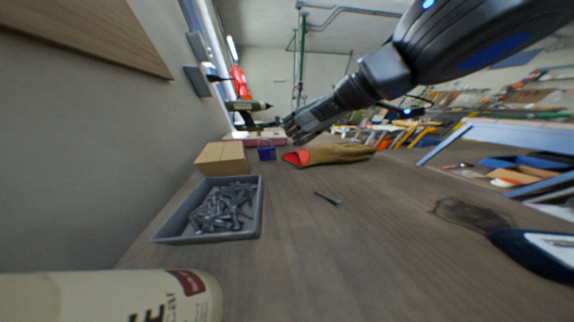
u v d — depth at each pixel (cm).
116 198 13.4
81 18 12.6
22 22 9.0
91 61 14.1
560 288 8.8
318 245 11.7
